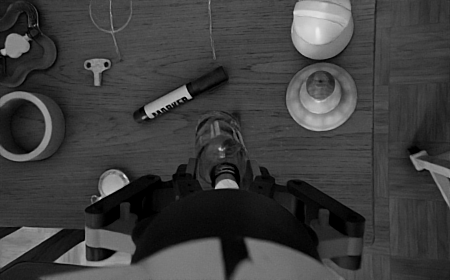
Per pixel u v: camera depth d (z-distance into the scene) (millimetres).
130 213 205
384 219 1195
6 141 597
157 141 560
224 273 90
